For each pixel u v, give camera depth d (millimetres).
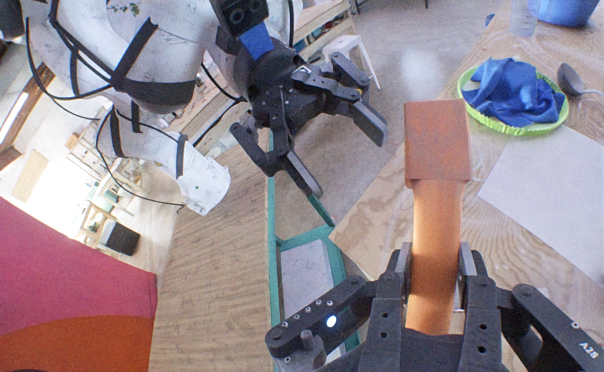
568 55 346
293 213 1665
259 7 131
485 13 2253
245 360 310
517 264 230
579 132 256
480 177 323
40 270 807
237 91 225
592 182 210
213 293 419
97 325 1014
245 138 166
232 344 335
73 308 912
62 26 129
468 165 105
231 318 367
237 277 416
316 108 179
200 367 329
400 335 61
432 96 1732
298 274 1088
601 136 225
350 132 1909
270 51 165
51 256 960
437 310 101
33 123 2605
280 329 77
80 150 3750
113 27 2058
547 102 298
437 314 100
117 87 178
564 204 226
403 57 2304
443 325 98
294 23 202
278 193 1865
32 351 470
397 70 2186
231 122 1647
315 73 179
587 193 209
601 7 356
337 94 164
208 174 556
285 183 1897
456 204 106
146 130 406
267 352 305
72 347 729
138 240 2740
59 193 3675
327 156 1859
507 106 345
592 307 144
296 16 197
